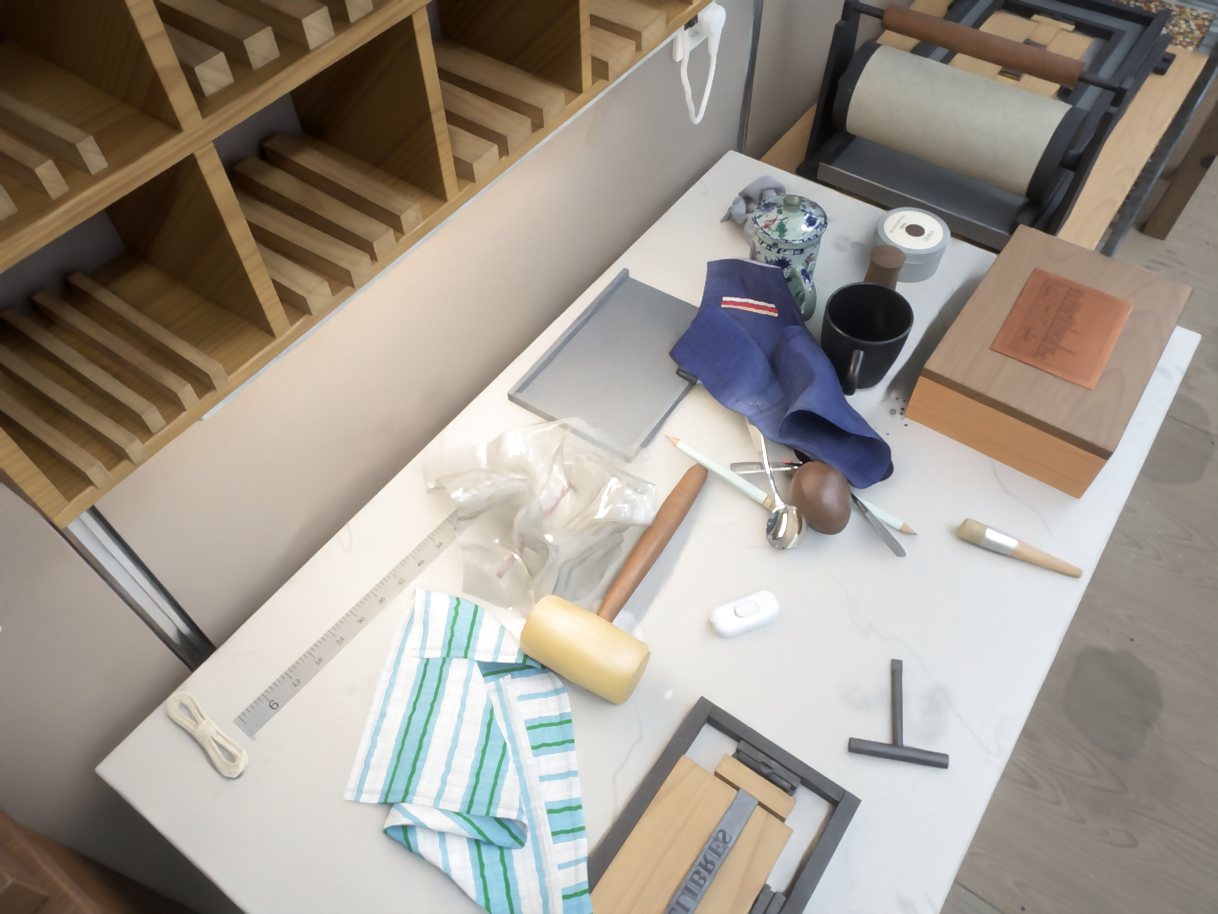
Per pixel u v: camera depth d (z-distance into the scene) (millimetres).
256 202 611
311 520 949
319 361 844
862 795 794
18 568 677
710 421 1040
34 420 503
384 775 806
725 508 970
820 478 919
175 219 524
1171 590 1859
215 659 878
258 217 602
